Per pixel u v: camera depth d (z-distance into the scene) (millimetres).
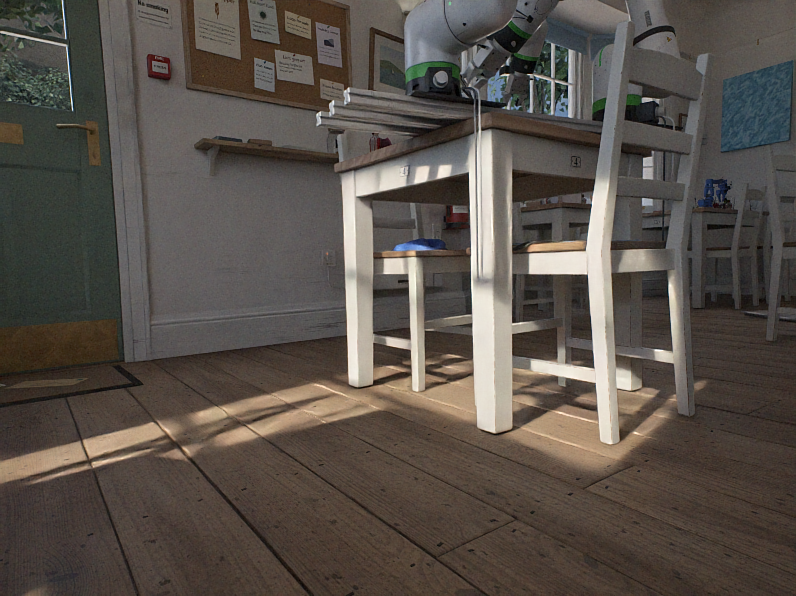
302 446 1188
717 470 1010
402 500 908
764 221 4478
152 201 2351
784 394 1534
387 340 1766
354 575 699
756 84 4889
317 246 2847
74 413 1531
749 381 1690
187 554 763
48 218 2136
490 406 1222
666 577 684
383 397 1591
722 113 5121
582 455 1094
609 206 1125
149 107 2333
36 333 2121
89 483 1030
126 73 2259
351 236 1674
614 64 1089
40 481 1049
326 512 873
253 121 2612
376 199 1755
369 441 1209
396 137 3136
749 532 790
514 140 1228
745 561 718
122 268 2290
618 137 1105
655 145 1197
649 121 1488
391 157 1477
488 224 1192
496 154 1183
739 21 5017
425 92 1116
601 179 1124
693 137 1288
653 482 960
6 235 2065
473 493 930
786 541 766
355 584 680
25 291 2101
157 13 2339
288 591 671
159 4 2343
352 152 1950
